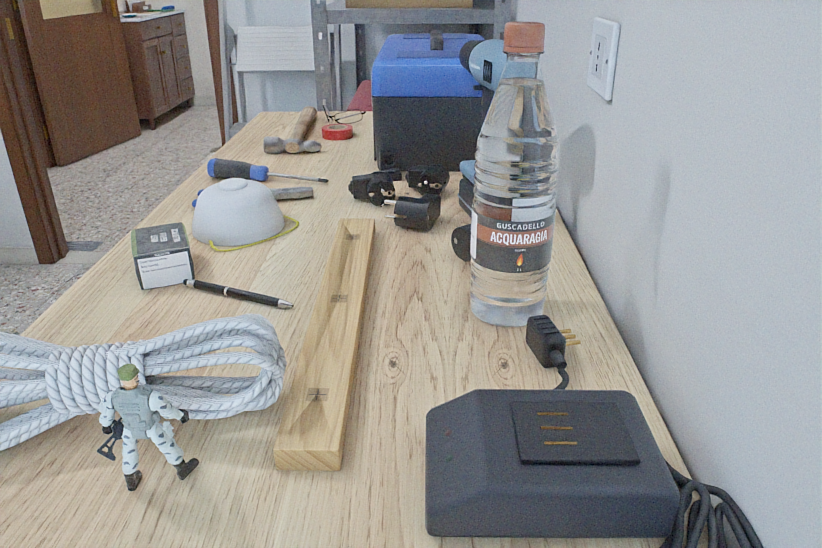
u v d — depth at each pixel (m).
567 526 0.360
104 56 4.296
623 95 0.621
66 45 3.955
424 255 0.736
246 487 0.412
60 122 3.997
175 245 0.666
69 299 0.644
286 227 0.816
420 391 0.505
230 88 2.179
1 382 0.417
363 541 0.373
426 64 0.943
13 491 0.406
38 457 0.435
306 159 1.094
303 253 0.743
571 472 0.360
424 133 0.991
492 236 0.551
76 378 0.426
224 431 0.462
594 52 0.696
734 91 0.391
